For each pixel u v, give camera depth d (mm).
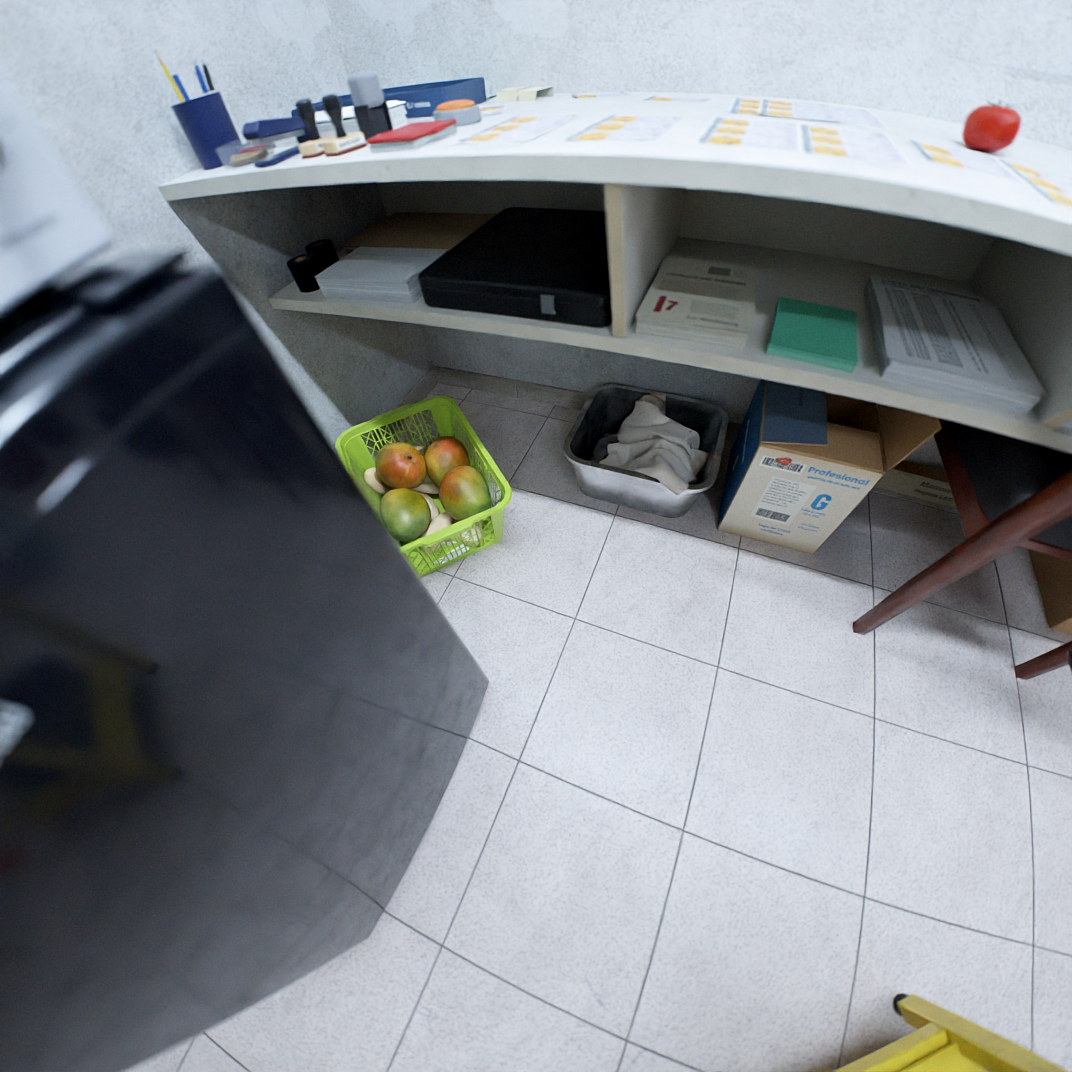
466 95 665
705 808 726
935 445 994
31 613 144
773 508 936
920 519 1041
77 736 169
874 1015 522
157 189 599
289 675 299
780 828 695
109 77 471
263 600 261
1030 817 642
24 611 142
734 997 565
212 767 249
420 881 693
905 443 717
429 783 649
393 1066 540
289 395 246
